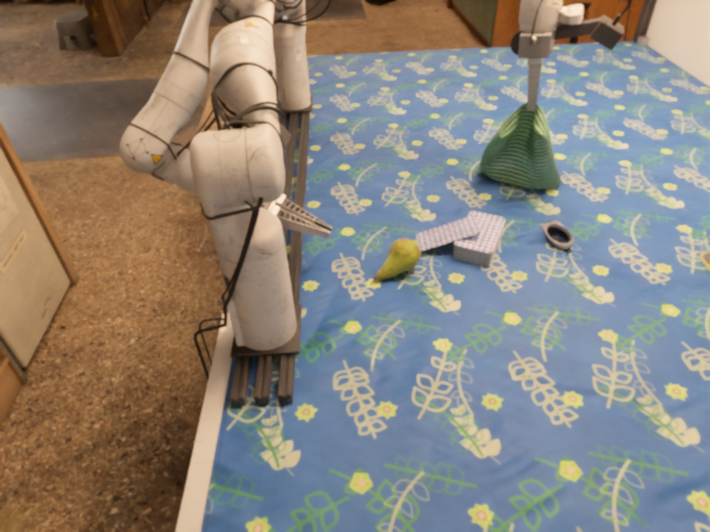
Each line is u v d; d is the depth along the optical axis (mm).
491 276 928
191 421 1562
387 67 1762
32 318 1732
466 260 959
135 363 1742
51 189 2633
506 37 3767
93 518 1347
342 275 942
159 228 2341
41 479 1434
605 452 662
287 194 1122
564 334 817
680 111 1428
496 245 974
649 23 1831
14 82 3837
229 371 785
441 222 1060
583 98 1515
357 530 598
